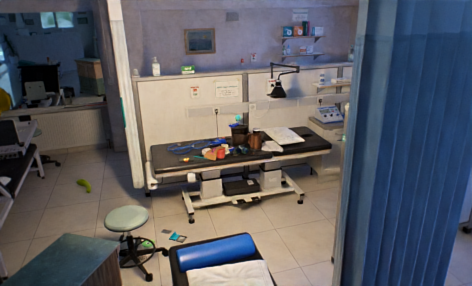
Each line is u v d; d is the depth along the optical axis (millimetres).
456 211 1868
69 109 5390
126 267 2995
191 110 4103
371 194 1624
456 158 1731
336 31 6385
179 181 4417
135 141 3812
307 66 4368
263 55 6150
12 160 4179
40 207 4183
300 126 4507
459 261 3191
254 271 2308
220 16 5727
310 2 5815
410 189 1719
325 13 6212
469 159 1758
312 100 4508
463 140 1682
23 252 3420
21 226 3827
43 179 4860
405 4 1390
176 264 2532
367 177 1633
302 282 2988
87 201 4293
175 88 4016
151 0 5138
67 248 2069
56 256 2004
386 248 1824
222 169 4534
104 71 5271
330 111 4439
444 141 1686
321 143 3953
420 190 1766
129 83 3603
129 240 3115
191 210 3795
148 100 3976
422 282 1944
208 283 2211
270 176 4146
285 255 3312
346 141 1704
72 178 4874
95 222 3873
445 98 1558
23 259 3325
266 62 6209
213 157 3603
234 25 5838
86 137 5634
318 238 3541
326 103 4582
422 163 1729
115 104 5475
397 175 1673
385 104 1566
